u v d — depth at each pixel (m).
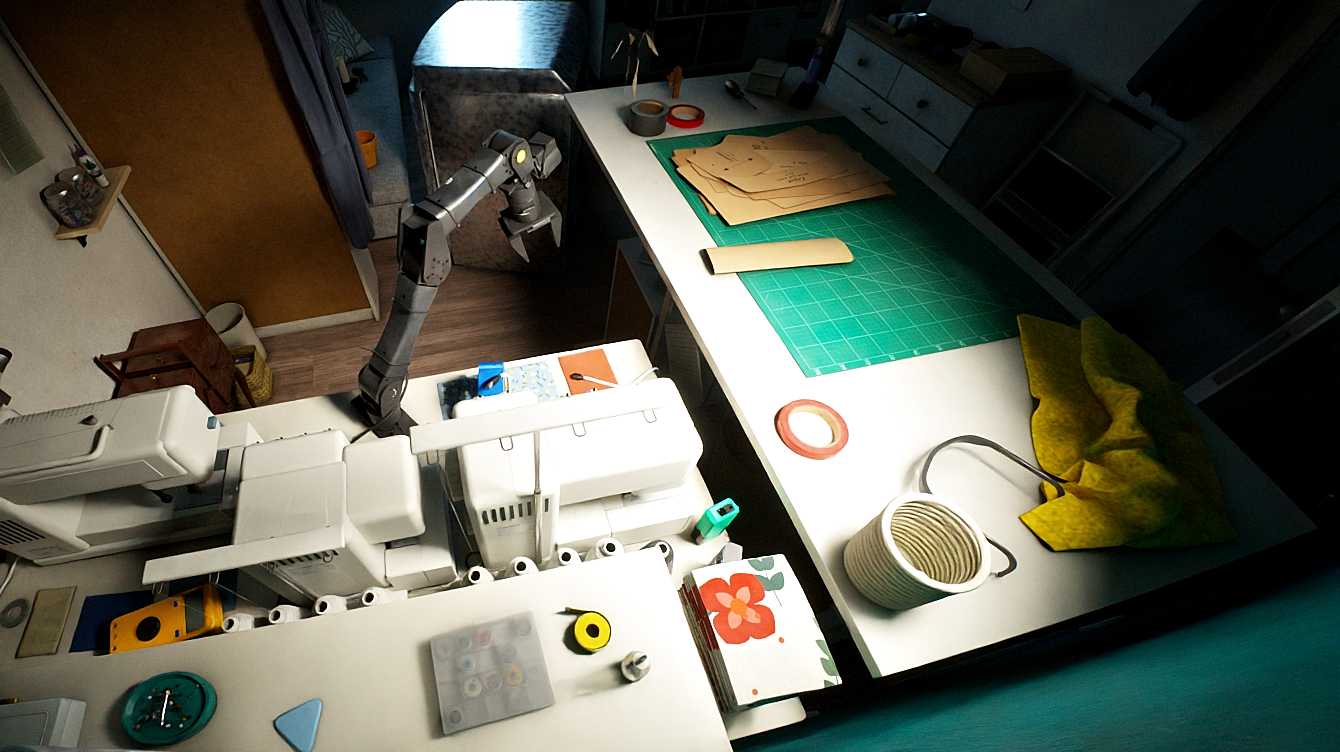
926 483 0.718
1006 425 0.816
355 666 0.586
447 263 0.921
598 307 2.429
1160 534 0.659
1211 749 0.173
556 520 0.765
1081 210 1.827
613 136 1.401
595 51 3.716
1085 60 1.766
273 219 1.932
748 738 1.020
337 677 0.579
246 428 1.009
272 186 1.829
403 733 0.544
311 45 1.412
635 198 1.225
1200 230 1.895
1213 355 2.092
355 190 1.850
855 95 2.348
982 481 0.761
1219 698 0.235
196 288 2.106
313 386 2.232
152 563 0.614
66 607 0.898
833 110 1.445
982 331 0.932
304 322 2.364
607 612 0.608
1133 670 0.415
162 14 1.365
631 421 0.726
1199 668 0.324
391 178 2.389
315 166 1.803
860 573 0.664
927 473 0.774
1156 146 1.616
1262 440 1.171
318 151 1.672
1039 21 1.885
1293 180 2.196
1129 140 1.689
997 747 0.303
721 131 1.389
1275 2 1.194
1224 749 0.168
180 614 0.847
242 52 1.481
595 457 0.695
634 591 0.621
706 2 3.457
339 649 0.597
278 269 2.114
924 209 1.154
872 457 0.796
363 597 0.756
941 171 2.035
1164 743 0.201
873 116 2.235
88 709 0.566
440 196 0.877
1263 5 1.238
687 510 0.861
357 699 0.565
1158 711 0.255
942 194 1.191
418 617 0.615
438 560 0.825
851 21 2.271
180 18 1.382
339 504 0.702
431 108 1.968
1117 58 1.668
